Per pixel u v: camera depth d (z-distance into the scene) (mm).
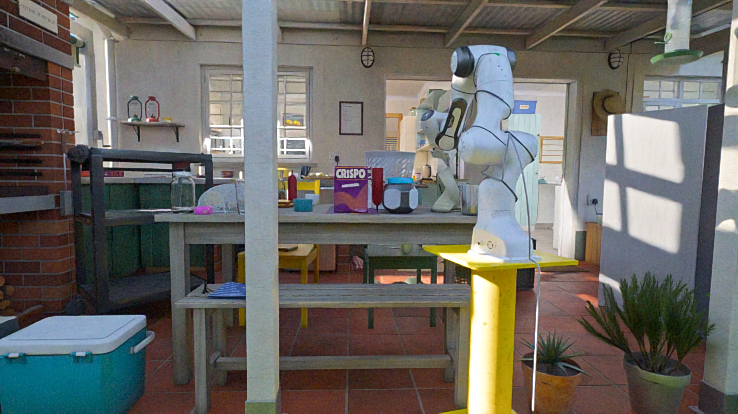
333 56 4219
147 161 2840
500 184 1198
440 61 4278
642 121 2501
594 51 4312
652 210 2472
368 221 1680
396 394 1677
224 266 2383
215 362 1634
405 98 8058
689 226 2319
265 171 1324
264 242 1343
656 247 2461
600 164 4453
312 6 3598
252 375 1377
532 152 1217
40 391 1388
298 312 2691
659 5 3401
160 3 3335
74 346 1378
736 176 1433
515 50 4299
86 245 3032
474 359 1263
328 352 2076
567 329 2435
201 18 3952
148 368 1881
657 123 2434
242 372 1852
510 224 1188
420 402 1622
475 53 1290
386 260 2389
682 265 2353
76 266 2541
